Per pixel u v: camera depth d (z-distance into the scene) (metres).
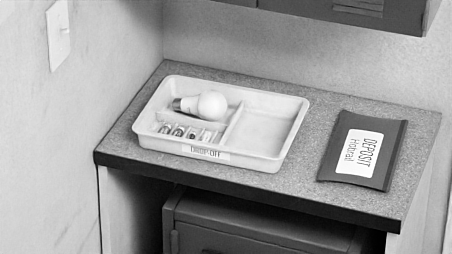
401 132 2.252
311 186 2.136
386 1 1.928
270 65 2.420
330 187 2.133
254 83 2.418
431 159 2.358
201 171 2.175
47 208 2.094
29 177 2.000
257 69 2.436
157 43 2.456
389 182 2.127
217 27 2.420
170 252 2.350
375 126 2.255
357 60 2.341
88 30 2.113
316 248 2.211
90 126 2.205
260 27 2.383
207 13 2.412
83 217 2.259
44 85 1.986
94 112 2.210
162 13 2.450
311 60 2.379
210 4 2.399
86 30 2.105
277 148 2.225
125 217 2.406
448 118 2.333
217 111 2.267
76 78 2.103
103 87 2.228
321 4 1.973
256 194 2.142
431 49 2.271
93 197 2.287
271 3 2.007
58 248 2.175
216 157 2.182
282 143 2.238
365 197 2.109
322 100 2.365
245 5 2.027
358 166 2.151
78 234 2.252
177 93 2.368
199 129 2.278
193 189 2.345
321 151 2.223
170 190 2.645
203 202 2.311
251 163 2.163
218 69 2.463
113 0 2.194
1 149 1.883
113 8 2.201
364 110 2.334
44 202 2.077
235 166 2.183
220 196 2.326
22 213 2.002
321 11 1.980
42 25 1.936
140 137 2.217
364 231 2.236
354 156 2.175
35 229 2.063
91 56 2.147
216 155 2.179
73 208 2.204
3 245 1.957
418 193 2.264
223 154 2.172
